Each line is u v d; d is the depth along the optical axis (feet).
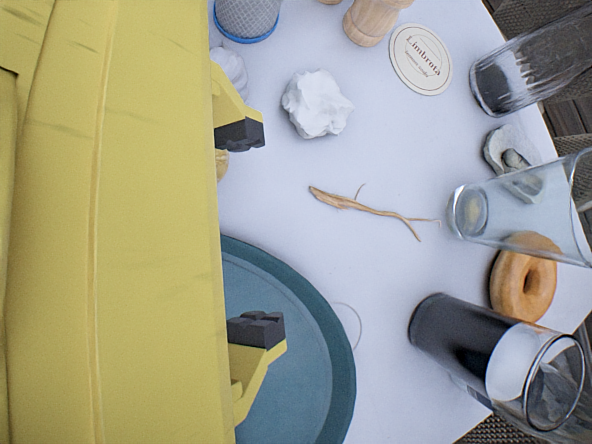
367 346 0.665
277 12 0.988
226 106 0.390
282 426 0.547
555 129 2.501
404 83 1.016
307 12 1.123
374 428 0.536
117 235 0.167
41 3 0.182
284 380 0.616
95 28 0.224
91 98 0.200
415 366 0.621
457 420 0.510
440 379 0.589
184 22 0.309
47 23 0.182
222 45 1.017
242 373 0.227
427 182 0.876
